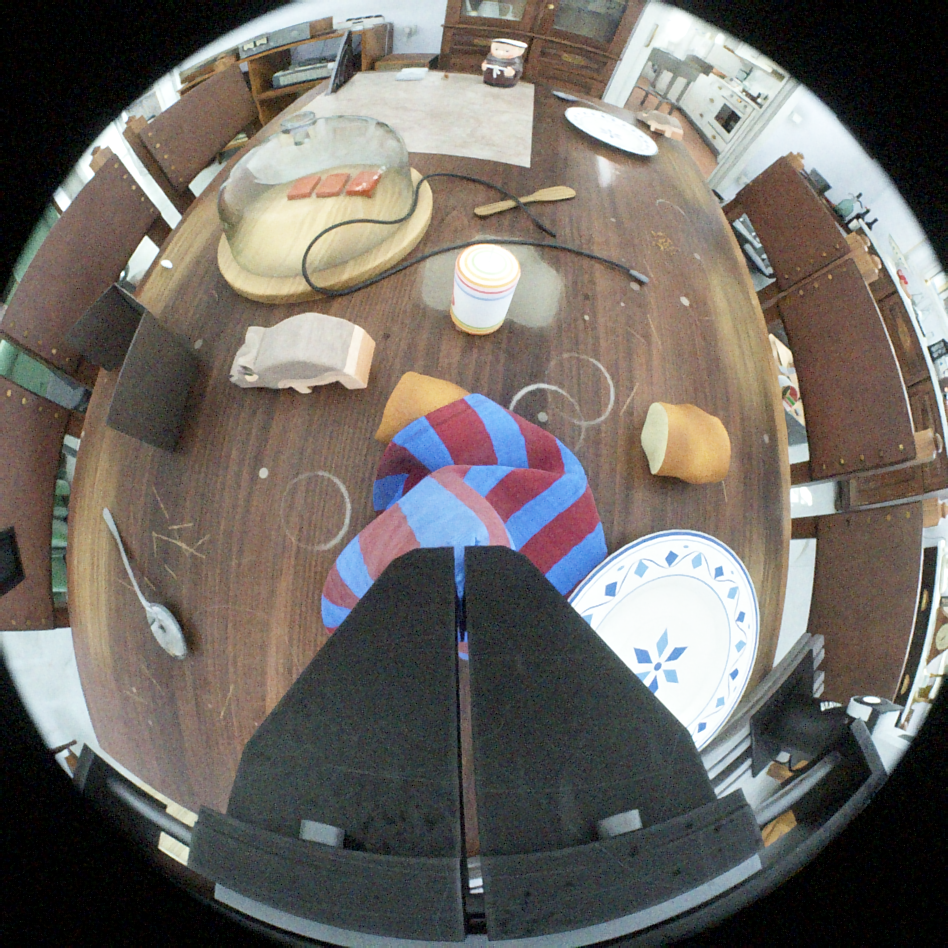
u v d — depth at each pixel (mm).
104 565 225
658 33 470
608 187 387
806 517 426
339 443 282
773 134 784
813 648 270
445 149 362
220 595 247
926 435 180
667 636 284
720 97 1311
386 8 479
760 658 299
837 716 161
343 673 54
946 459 469
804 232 378
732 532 316
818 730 171
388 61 762
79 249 192
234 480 265
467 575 79
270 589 255
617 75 886
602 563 268
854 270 266
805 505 1248
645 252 366
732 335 364
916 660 457
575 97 445
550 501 279
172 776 188
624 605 284
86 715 613
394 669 56
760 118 754
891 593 221
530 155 381
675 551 282
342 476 278
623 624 281
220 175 320
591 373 321
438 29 698
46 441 228
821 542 381
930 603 491
